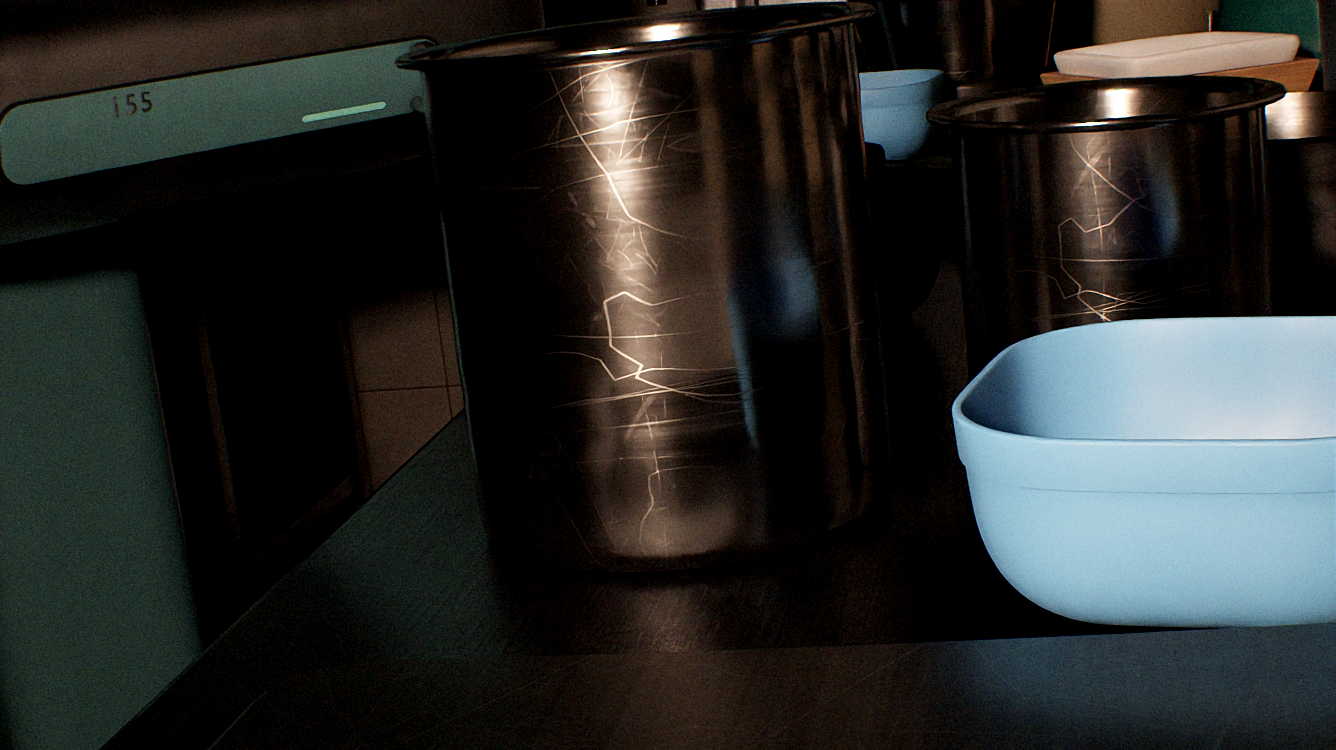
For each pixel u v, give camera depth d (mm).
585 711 326
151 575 1310
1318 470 337
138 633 1307
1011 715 305
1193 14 1405
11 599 1256
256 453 3256
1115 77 1030
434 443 582
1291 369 428
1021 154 462
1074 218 459
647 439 435
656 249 425
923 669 328
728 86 420
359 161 1056
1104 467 351
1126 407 442
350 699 342
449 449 573
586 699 331
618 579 445
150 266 3205
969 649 334
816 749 301
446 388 3165
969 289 492
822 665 335
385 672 353
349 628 431
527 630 418
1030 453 358
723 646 397
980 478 374
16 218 930
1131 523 354
